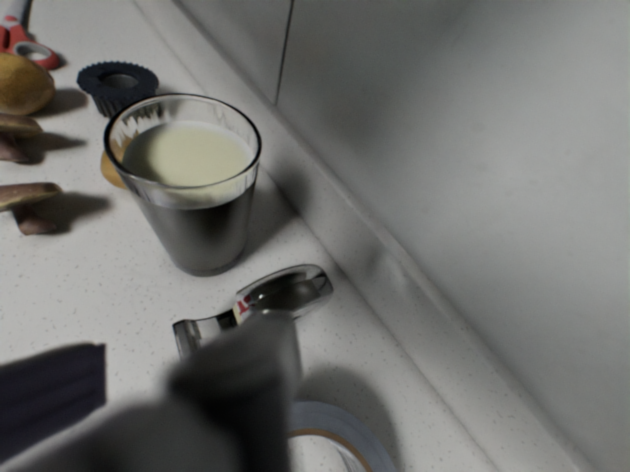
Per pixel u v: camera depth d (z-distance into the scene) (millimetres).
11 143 188
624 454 117
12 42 255
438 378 188
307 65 176
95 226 191
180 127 142
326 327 201
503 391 146
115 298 169
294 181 233
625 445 115
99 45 310
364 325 211
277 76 207
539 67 88
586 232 97
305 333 194
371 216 186
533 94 93
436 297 163
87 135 233
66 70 270
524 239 115
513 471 165
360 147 170
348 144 177
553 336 122
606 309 101
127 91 235
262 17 191
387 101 141
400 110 137
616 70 75
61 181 201
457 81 110
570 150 91
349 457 136
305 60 176
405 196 158
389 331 215
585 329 110
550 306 118
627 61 73
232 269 205
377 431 171
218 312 184
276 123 217
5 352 137
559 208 100
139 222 203
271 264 217
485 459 181
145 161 124
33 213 166
